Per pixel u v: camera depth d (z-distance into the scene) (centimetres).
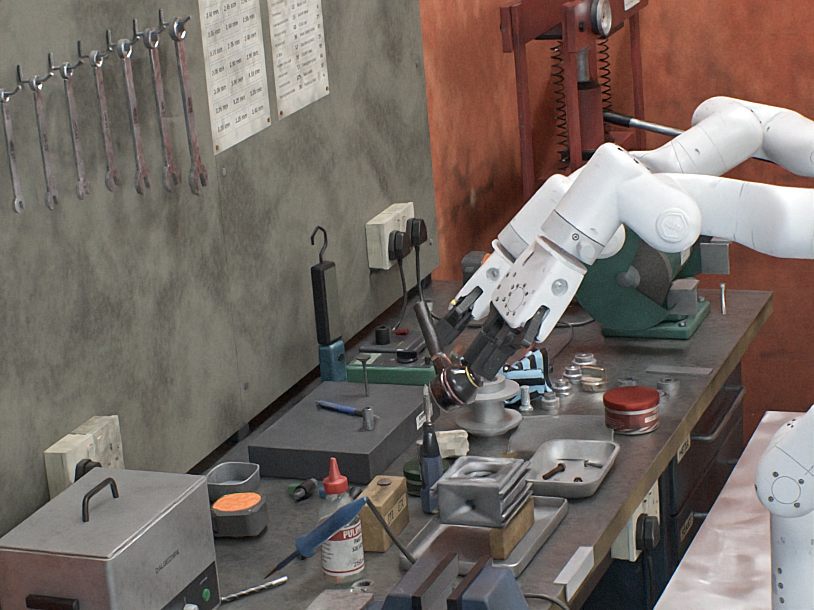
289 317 357.8
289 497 320.3
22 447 281.2
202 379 329.1
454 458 330.1
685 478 362.7
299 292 361.2
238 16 335.8
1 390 275.9
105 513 267.6
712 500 381.8
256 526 304.3
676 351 369.7
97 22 295.2
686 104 466.6
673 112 468.2
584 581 291.2
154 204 312.8
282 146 352.8
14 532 263.9
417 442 326.6
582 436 334.2
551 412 346.0
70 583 257.5
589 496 310.9
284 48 352.0
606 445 322.7
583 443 324.0
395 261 390.3
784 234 253.4
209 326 330.7
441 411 350.8
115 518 265.8
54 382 288.3
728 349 368.4
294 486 320.3
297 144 358.3
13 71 275.7
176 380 321.2
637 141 461.2
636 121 442.4
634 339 377.9
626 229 363.0
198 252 326.4
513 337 254.0
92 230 296.4
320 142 366.9
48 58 283.6
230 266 336.7
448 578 251.7
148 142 310.4
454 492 292.0
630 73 469.2
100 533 261.5
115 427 296.5
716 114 322.2
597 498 309.9
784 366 476.3
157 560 265.5
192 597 274.5
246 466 326.4
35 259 282.7
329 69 369.3
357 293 384.3
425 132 412.5
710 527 326.2
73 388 293.0
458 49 440.1
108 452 294.9
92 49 294.3
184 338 323.1
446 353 379.3
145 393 312.3
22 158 278.6
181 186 320.4
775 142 326.5
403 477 305.1
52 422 288.1
